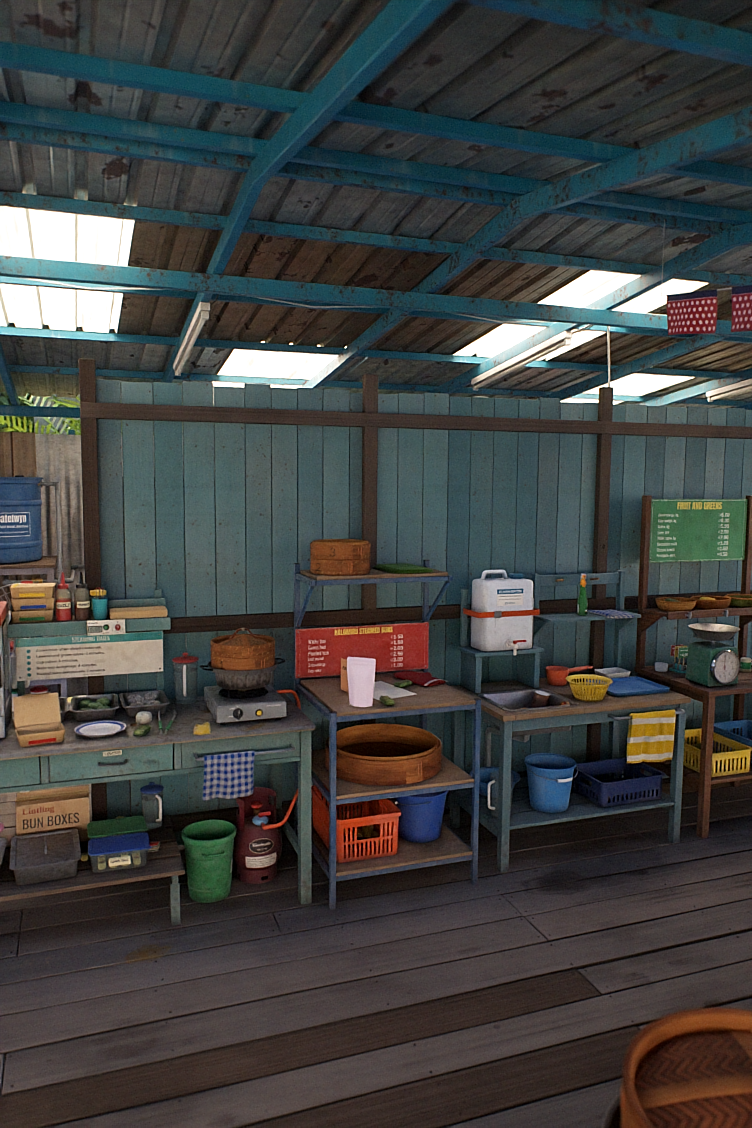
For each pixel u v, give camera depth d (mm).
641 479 4799
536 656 4301
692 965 3161
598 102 2342
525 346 5320
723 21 1860
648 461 4803
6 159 2977
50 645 3698
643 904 3613
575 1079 2550
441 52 2048
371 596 4260
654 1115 1530
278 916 3489
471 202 3343
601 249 4002
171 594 3961
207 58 2158
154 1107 2422
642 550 4654
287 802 4235
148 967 3119
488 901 3626
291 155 2549
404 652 4189
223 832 3748
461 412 4375
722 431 4902
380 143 2861
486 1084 2524
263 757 3469
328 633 4042
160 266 4116
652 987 3017
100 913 3505
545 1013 2866
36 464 6513
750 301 3029
